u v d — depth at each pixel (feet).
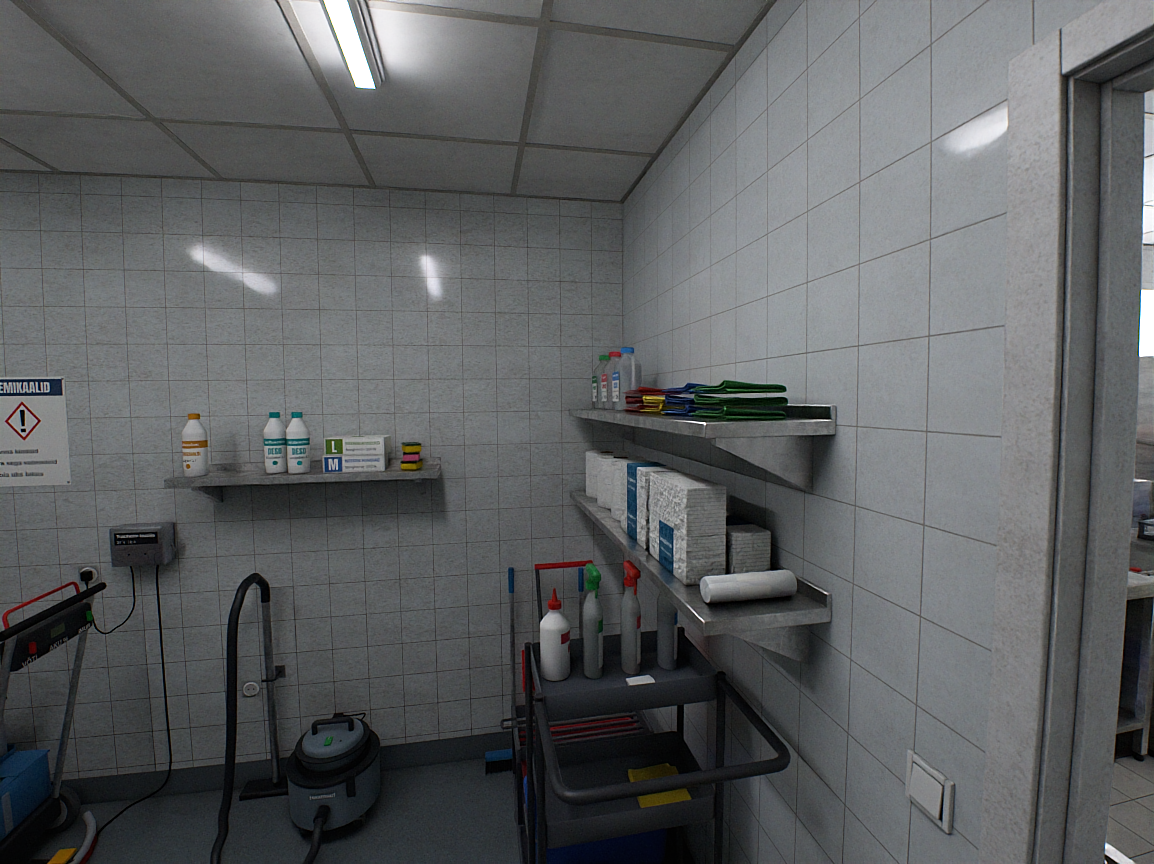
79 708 6.660
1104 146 1.883
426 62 4.416
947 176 2.406
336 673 7.276
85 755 6.698
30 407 6.380
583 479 7.824
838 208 3.154
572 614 7.899
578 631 7.931
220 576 6.922
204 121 5.236
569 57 4.380
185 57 4.250
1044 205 1.951
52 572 6.526
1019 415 2.071
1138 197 1.950
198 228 6.660
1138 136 1.937
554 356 7.646
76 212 6.379
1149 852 5.758
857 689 3.065
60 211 6.343
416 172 6.600
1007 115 2.113
